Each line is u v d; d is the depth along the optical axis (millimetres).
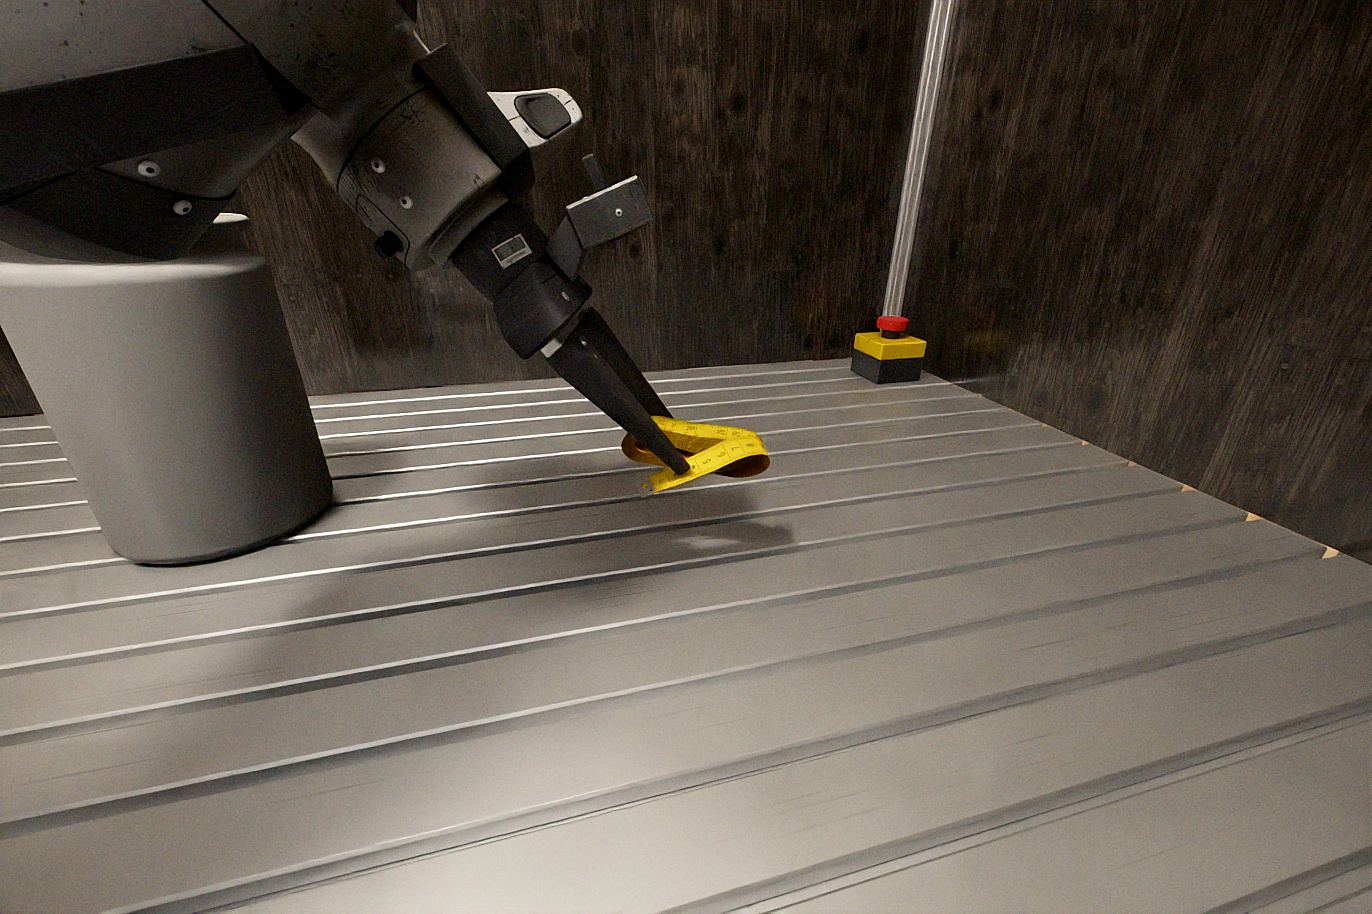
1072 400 613
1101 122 551
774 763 272
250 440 387
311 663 314
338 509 464
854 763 262
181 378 350
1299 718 287
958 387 766
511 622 345
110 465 355
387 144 264
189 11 175
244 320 372
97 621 343
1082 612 357
